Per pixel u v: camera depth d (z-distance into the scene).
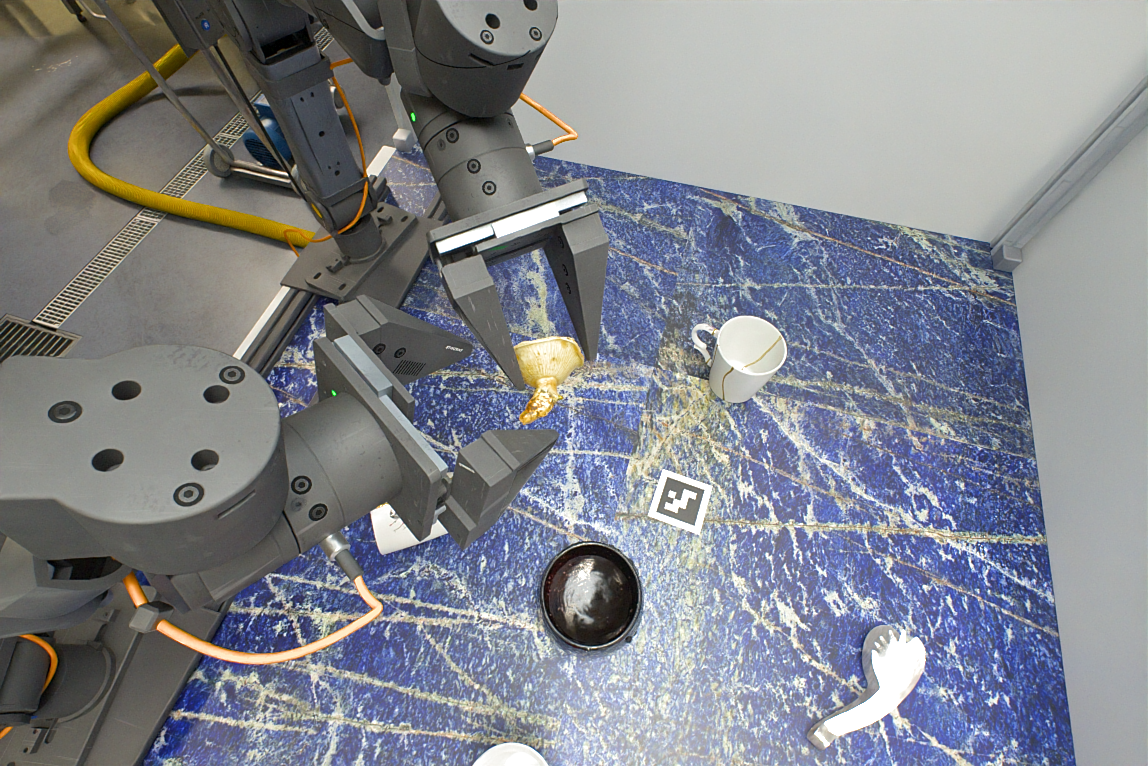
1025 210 0.804
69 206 1.977
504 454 0.261
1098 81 0.653
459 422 0.724
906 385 0.748
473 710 0.561
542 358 0.368
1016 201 0.807
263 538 0.222
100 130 2.192
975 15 0.633
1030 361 0.752
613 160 0.950
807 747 0.544
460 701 0.565
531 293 0.831
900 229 0.893
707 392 0.745
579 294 0.340
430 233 0.298
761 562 0.633
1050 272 0.757
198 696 0.569
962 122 0.735
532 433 0.311
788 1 0.674
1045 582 0.620
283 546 0.230
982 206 0.828
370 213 0.775
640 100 0.841
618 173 0.964
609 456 0.699
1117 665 0.520
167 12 1.362
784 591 0.617
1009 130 0.727
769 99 0.783
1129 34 0.608
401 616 0.606
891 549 0.639
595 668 0.580
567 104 0.882
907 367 0.763
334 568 0.632
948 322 0.800
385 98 2.287
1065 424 0.660
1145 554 0.520
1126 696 0.504
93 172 1.978
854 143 0.802
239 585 0.224
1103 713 0.521
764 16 0.695
